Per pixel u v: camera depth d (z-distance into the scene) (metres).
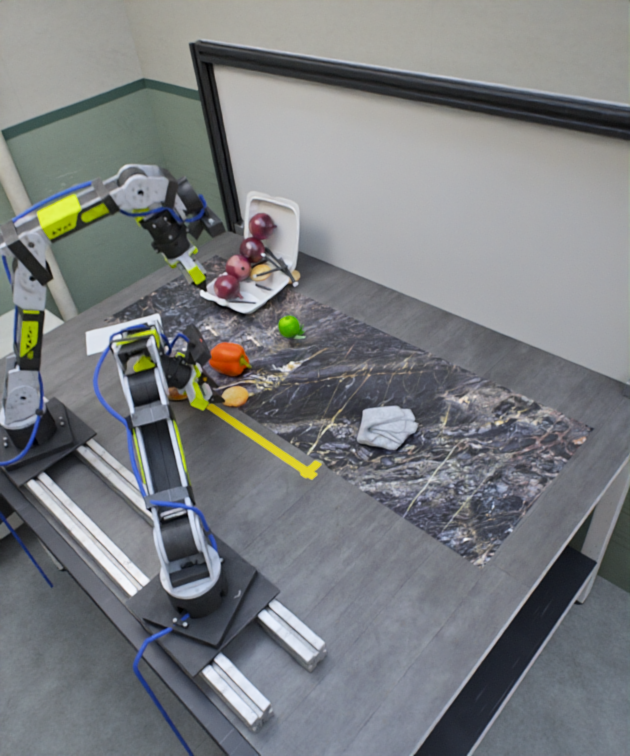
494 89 1.182
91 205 1.086
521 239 1.337
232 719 0.928
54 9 1.836
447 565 1.076
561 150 1.171
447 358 1.474
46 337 1.715
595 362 1.376
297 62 1.453
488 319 1.526
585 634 1.747
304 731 0.905
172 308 1.753
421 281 1.616
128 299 1.814
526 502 1.153
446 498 1.178
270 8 1.569
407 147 1.415
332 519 1.172
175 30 1.869
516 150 1.234
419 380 1.427
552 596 1.587
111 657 1.845
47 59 1.877
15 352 1.227
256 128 1.742
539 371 1.408
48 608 1.987
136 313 1.753
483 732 1.388
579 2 1.082
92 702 1.753
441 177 1.395
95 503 1.262
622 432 1.252
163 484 1.008
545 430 1.276
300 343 1.574
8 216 1.982
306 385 1.455
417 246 1.559
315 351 1.544
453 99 1.230
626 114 1.024
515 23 1.176
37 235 1.075
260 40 1.652
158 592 1.027
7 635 1.933
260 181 1.859
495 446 1.259
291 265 1.752
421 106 1.331
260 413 1.402
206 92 1.746
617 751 1.530
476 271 1.471
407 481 1.218
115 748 1.657
